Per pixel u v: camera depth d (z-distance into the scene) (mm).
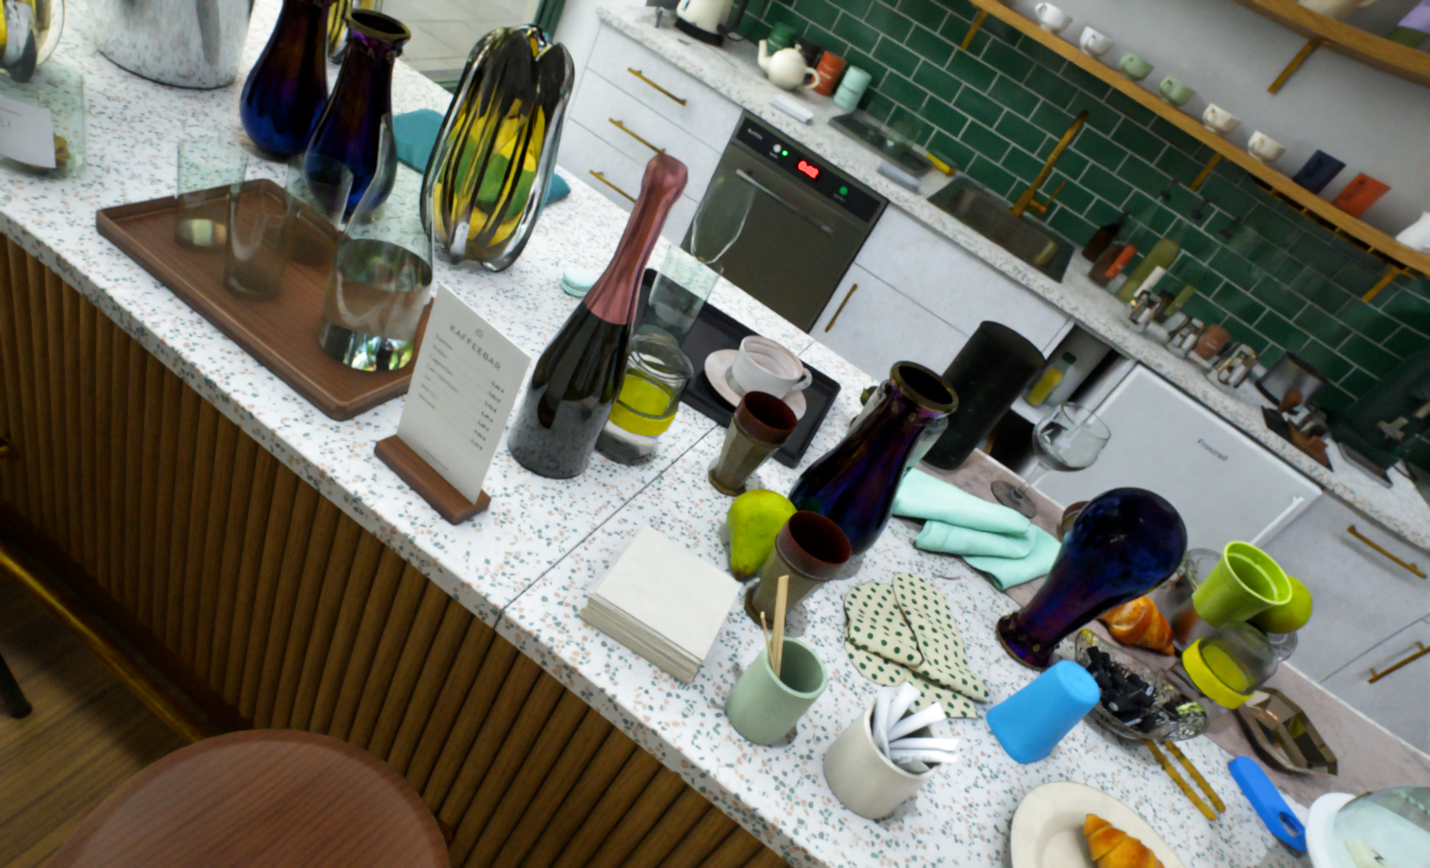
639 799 993
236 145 1074
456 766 1135
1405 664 2120
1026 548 1096
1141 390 2151
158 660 1440
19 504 1427
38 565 1497
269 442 768
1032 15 2465
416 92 1424
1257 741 1020
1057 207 2643
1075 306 2159
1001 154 2651
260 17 1397
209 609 1264
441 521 761
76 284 811
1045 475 2349
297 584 1133
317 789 799
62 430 1261
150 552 1284
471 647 1008
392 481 772
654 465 948
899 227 2292
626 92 2490
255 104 1022
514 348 676
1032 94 2545
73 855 681
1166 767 926
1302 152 2305
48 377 1221
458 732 1093
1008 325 2271
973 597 1019
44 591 1257
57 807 1250
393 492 763
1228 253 2480
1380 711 2234
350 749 844
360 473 763
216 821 740
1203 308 2570
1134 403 2171
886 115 2754
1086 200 2597
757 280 2522
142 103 1056
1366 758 1125
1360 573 2119
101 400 1166
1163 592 1141
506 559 759
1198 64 2331
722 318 1252
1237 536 2184
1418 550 2043
